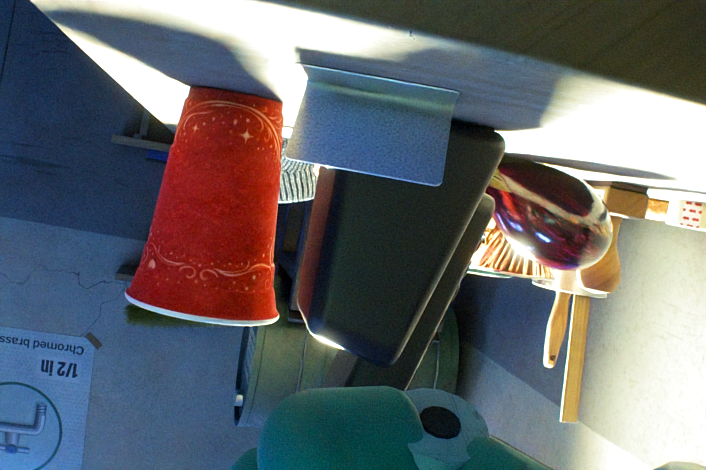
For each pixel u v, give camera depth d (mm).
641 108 215
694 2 191
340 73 257
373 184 335
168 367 2279
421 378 1422
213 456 2324
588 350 1087
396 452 125
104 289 2230
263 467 127
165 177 408
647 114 223
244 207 398
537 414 1202
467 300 1580
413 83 252
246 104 397
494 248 752
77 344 2228
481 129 341
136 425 2278
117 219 2219
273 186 412
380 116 283
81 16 233
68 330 2222
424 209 339
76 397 2240
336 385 372
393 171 268
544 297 1250
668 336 910
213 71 325
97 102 2182
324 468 121
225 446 2327
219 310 391
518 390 1282
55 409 2233
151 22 224
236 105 395
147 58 318
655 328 939
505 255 747
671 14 190
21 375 2208
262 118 401
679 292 904
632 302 999
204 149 394
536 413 1206
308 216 1356
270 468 124
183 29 227
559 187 477
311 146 273
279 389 1383
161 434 2292
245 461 142
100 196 2206
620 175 479
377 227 338
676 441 858
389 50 203
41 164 2171
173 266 393
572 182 482
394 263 340
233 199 395
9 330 2192
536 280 950
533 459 130
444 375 1431
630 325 995
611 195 538
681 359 878
